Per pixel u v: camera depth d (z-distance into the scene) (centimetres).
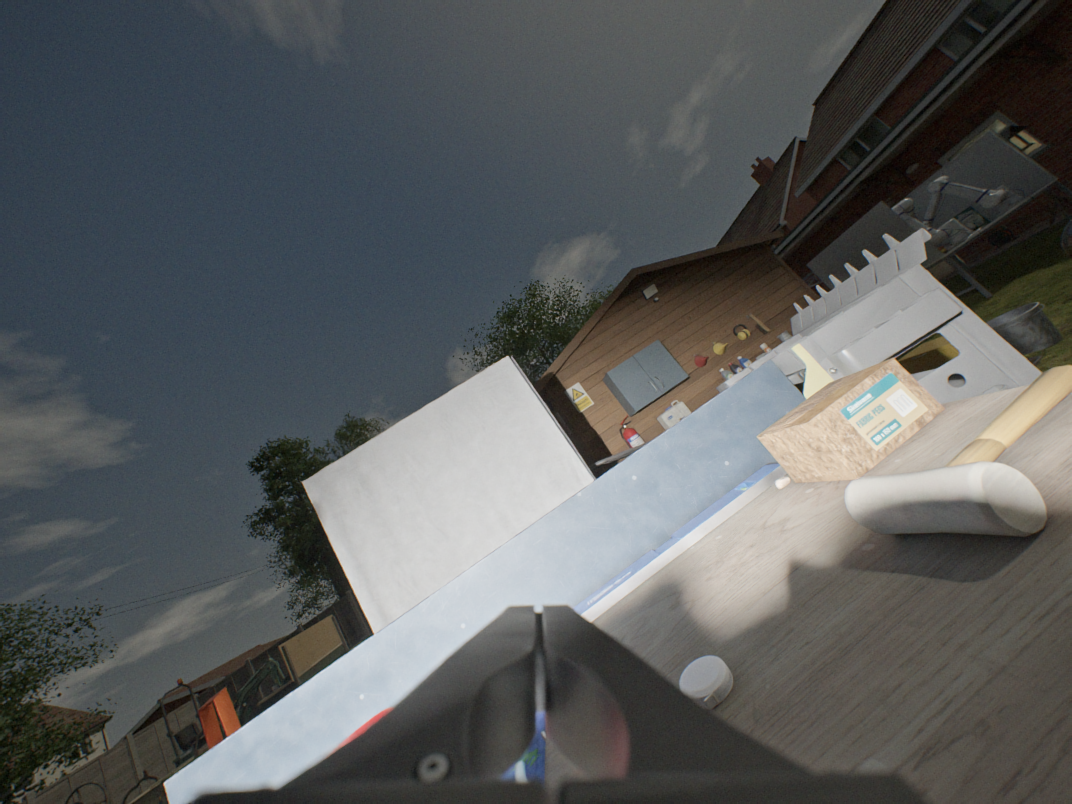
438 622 69.9
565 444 187.2
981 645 23.6
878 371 56.6
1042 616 23.1
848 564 37.6
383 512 178.7
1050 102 582.2
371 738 5.8
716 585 49.5
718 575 51.6
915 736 21.5
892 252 95.1
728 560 53.7
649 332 407.4
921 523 33.1
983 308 391.0
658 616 51.6
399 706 6.5
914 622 27.7
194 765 64.8
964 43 924.6
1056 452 34.4
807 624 33.8
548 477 181.6
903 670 25.1
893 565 33.9
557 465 183.8
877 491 36.2
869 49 1227.2
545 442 187.1
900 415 54.6
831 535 43.8
